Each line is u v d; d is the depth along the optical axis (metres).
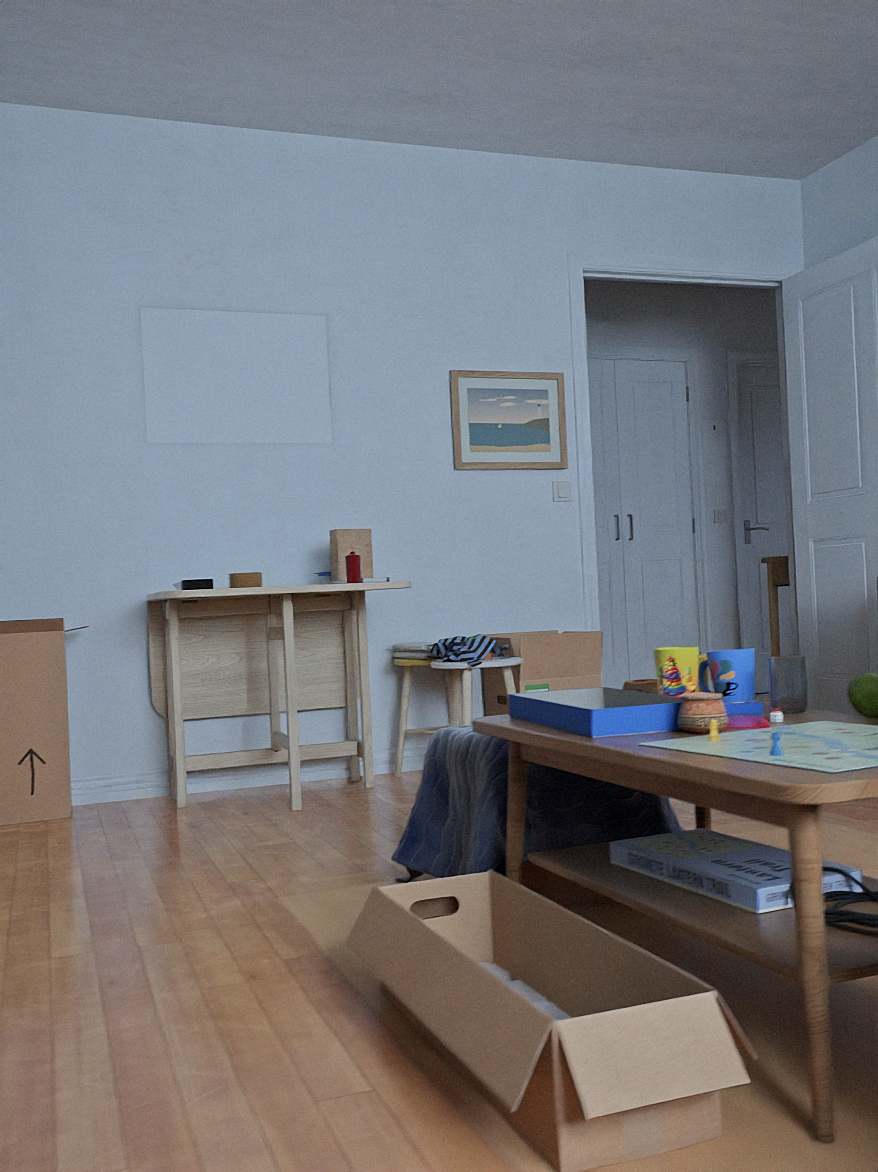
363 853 3.022
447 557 4.558
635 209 4.883
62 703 3.794
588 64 3.945
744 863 1.831
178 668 3.886
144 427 4.171
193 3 3.440
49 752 3.776
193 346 4.237
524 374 4.651
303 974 2.050
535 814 2.314
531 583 4.679
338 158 4.444
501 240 4.669
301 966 2.096
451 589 4.560
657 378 6.733
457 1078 1.574
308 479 4.373
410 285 4.532
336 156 4.441
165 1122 1.487
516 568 4.658
